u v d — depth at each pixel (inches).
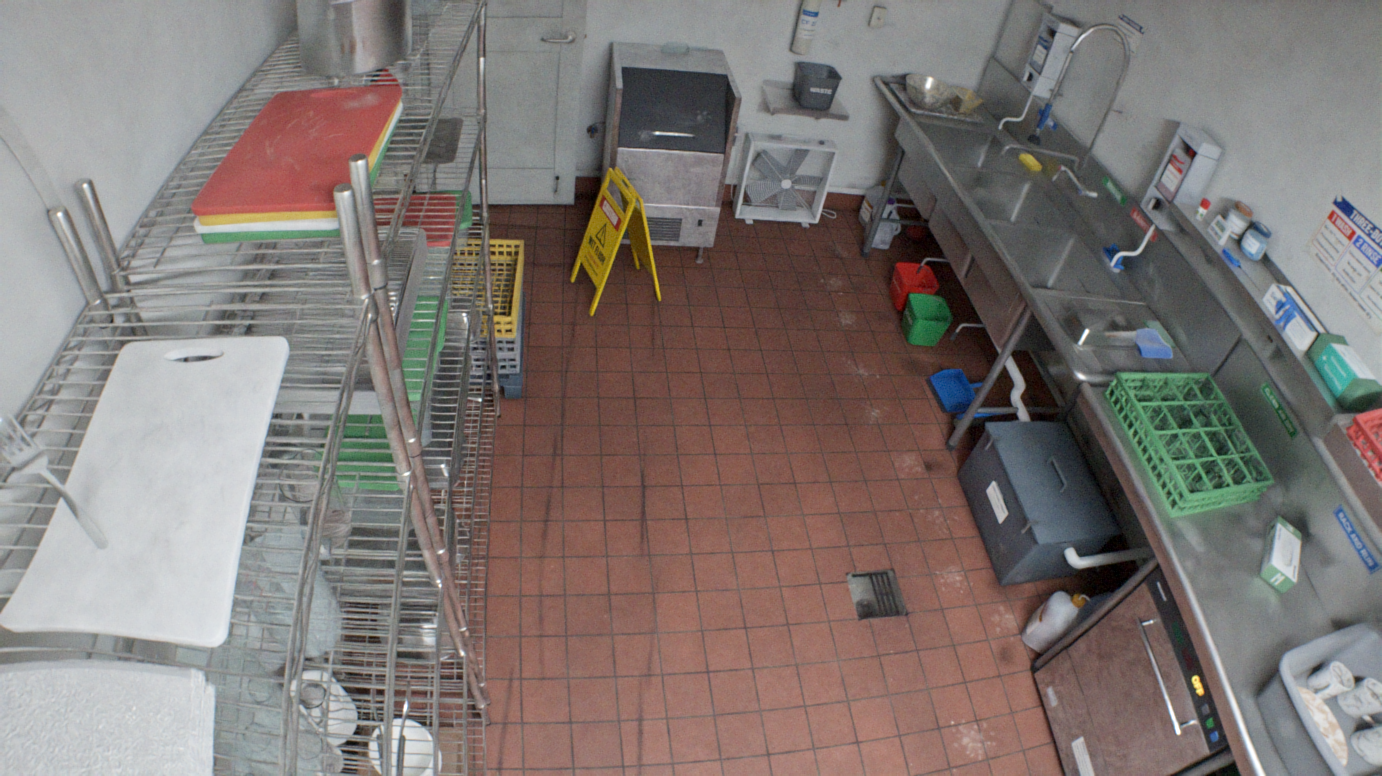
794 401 126.23
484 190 83.48
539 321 130.24
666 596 97.03
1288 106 71.57
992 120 144.44
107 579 19.58
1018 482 103.09
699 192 135.80
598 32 133.42
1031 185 127.26
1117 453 78.62
